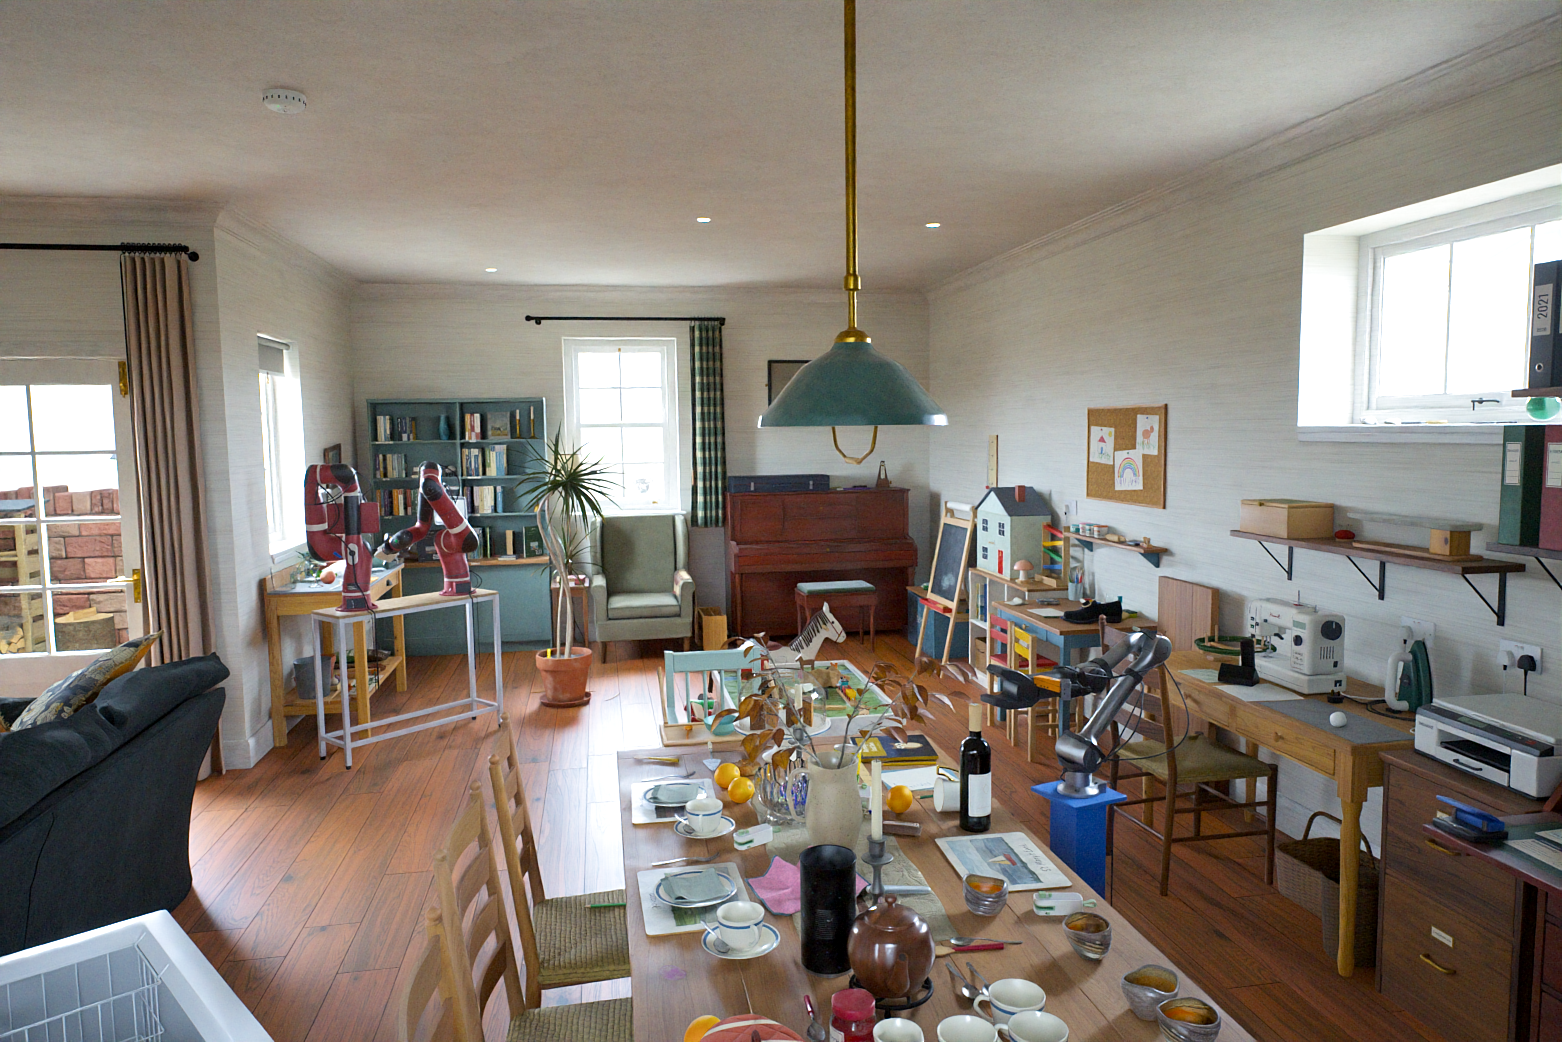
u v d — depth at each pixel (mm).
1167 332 5139
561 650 6708
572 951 2530
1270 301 4351
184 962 1832
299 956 3416
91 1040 1910
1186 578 5038
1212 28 2985
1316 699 3605
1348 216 3888
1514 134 3182
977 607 6986
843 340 2026
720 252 6657
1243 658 3816
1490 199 3518
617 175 4611
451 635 7967
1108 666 2639
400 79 3322
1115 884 3869
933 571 7511
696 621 7855
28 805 2485
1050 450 6506
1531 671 3170
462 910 2023
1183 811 3758
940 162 4460
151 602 5034
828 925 1794
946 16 2871
